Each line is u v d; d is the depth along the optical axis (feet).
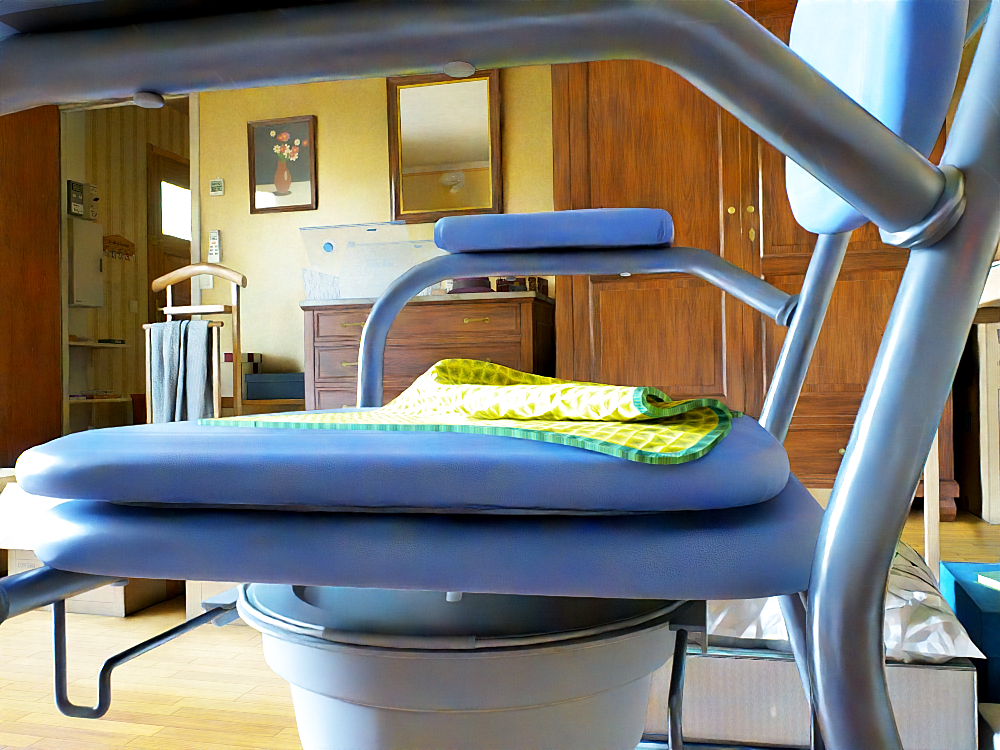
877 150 0.883
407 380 12.190
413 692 1.451
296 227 14.334
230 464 1.238
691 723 2.755
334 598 1.762
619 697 1.612
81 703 4.800
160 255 20.210
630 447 1.126
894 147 0.890
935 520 6.791
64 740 4.296
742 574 1.088
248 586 1.799
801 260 10.565
